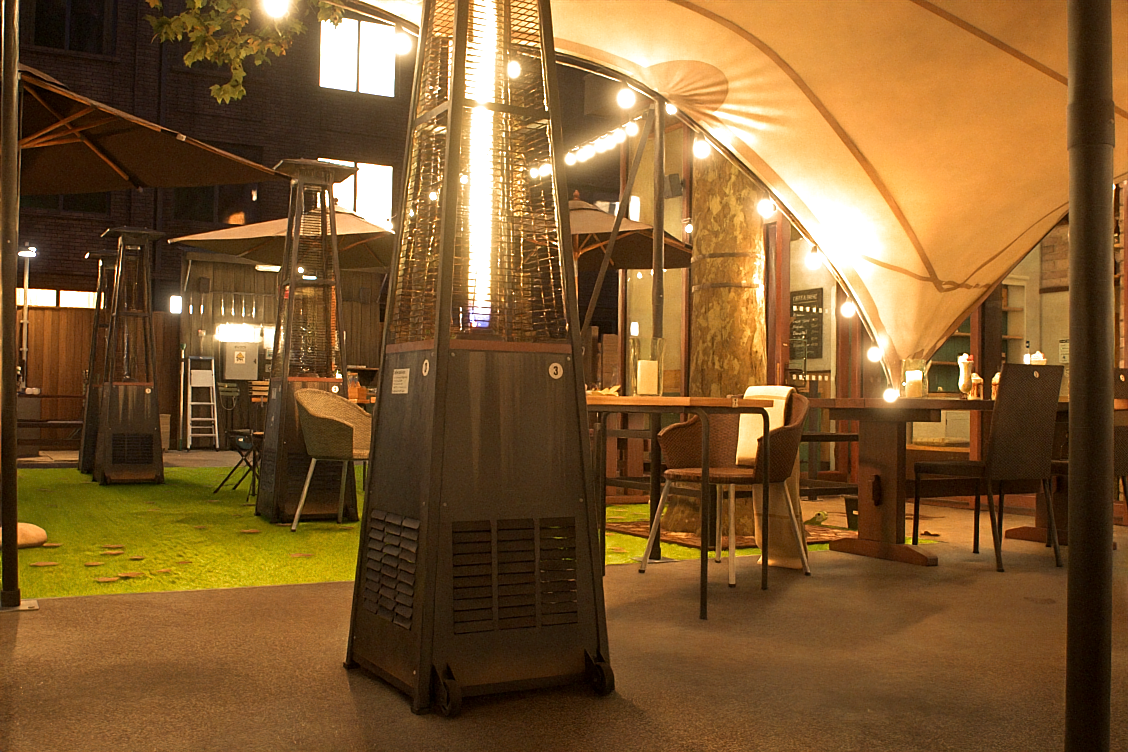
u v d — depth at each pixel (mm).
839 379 9134
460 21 2717
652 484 5130
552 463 2741
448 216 2655
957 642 3366
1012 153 5436
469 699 2649
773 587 4393
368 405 16675
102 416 9423
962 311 7190
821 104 5069
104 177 6185
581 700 2655
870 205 5854
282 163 6686
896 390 7664
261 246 10120
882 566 5020
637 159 5410
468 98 2719
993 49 4624
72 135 5814
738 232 6275
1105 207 1949
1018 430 4985
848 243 6188
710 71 4905
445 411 2611
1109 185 1953
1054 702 2665
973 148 5378
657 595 4174
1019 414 4972
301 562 4908
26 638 3216
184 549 5327
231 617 3609
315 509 6584
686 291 11345
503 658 2629
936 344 7398
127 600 3876
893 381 7562
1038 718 2523
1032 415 5010
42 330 15185
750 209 6300
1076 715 1944
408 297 2969
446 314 2630
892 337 7109
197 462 12897
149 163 5980
